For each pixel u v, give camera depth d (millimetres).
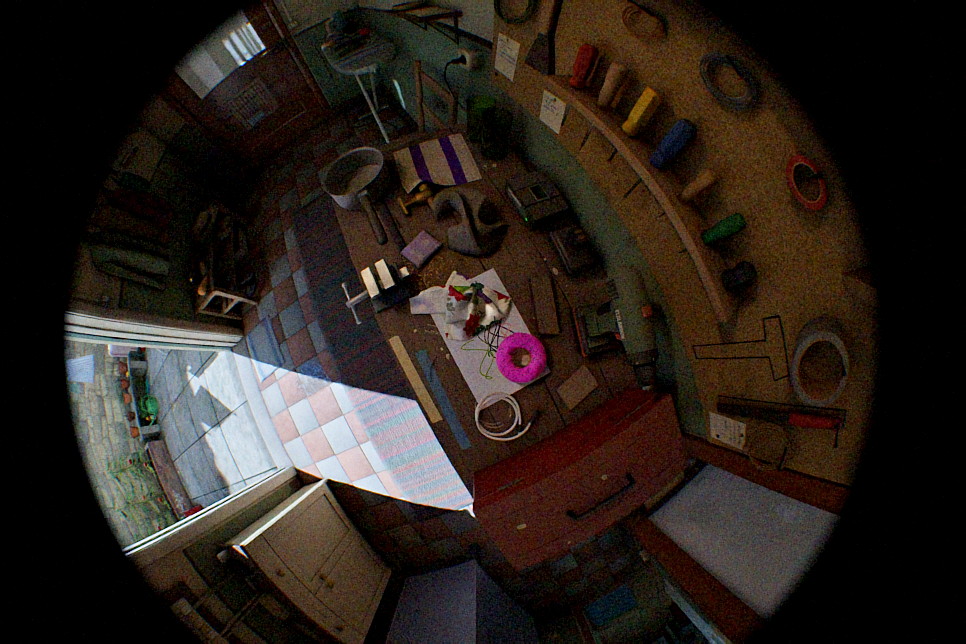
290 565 605
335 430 1315
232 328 1247
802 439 110
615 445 372
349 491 1290
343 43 551
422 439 1307
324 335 1342
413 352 542
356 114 1467
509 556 359
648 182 235
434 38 415
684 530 857
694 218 221
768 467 172
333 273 1364
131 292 372
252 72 482
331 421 1318
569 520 364
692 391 407
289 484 1173
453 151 572
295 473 1276
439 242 543
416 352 542
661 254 344
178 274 783
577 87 229
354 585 834
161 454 1116
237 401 1322
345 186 565
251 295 1359
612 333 543
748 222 152
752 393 228
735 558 392
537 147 505
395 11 246
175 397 1316
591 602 1206
